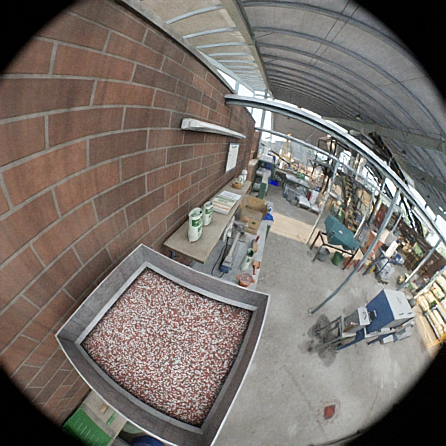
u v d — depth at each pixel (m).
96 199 0.299
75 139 0.158
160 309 0.347
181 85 0.388
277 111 0.748
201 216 0.760
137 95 0.255
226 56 3.330
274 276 2.334
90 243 0.303
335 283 2.081
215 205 1.110
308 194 6.020
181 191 0.781
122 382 0.098
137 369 0.153
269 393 0.539
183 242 0.772
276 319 1.596
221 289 0.391
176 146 0.587
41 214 0.121
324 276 2.292
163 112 0.405
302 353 0.986
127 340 0.221
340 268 2.467
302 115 0.662
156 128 0.421
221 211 1.074
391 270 1.432
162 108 0.388
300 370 0.739
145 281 0.419
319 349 0.945
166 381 0.147
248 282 1.150
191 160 0.763
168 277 0.453
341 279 2.153
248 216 1.787
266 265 2.555
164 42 0.149
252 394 0.568
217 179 1.308
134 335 0.244
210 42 1.972
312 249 3.073
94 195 0.288
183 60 0.283
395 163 2.803
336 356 0.697
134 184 0.440
